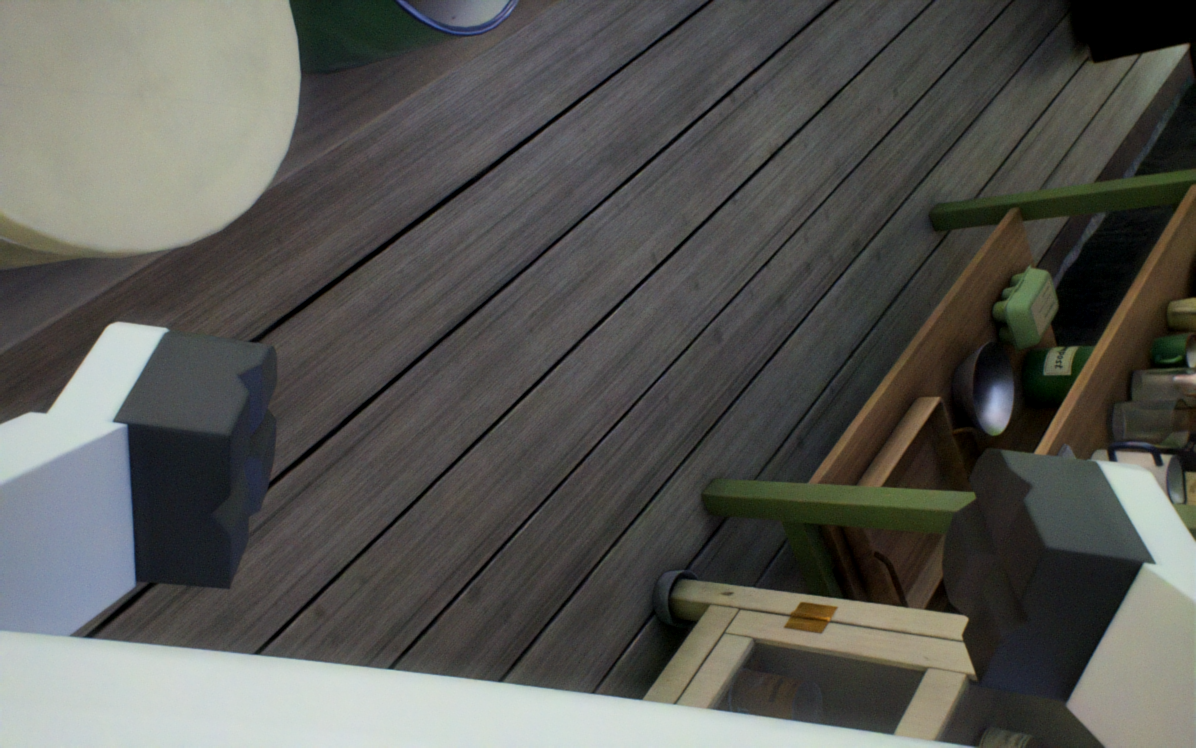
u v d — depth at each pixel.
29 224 0.295
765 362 2.129
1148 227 3.166
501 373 1.652
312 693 0.070
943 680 1.509
